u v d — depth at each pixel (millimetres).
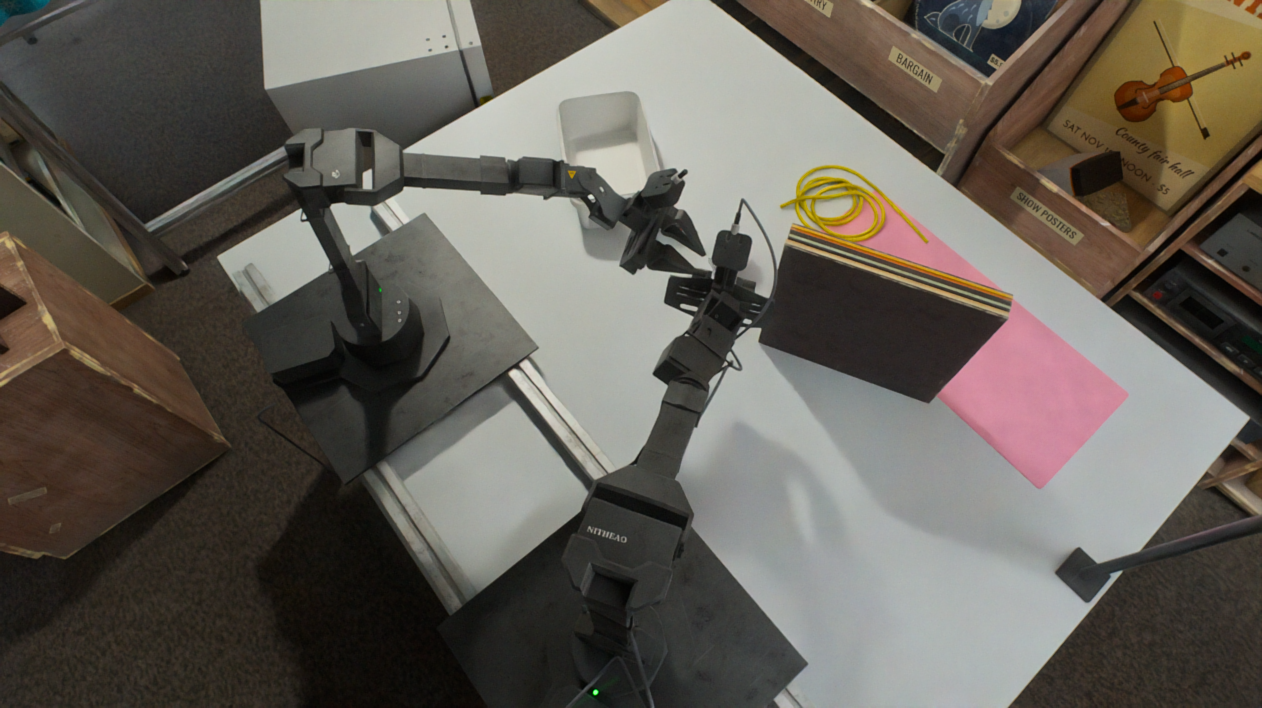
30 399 1423
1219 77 1652
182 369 2035
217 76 2634
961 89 1598
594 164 1456
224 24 2767
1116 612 1762
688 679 974
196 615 1758
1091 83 1871
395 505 1092
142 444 1722
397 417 1152
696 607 1017
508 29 2749
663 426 741
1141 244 1846
